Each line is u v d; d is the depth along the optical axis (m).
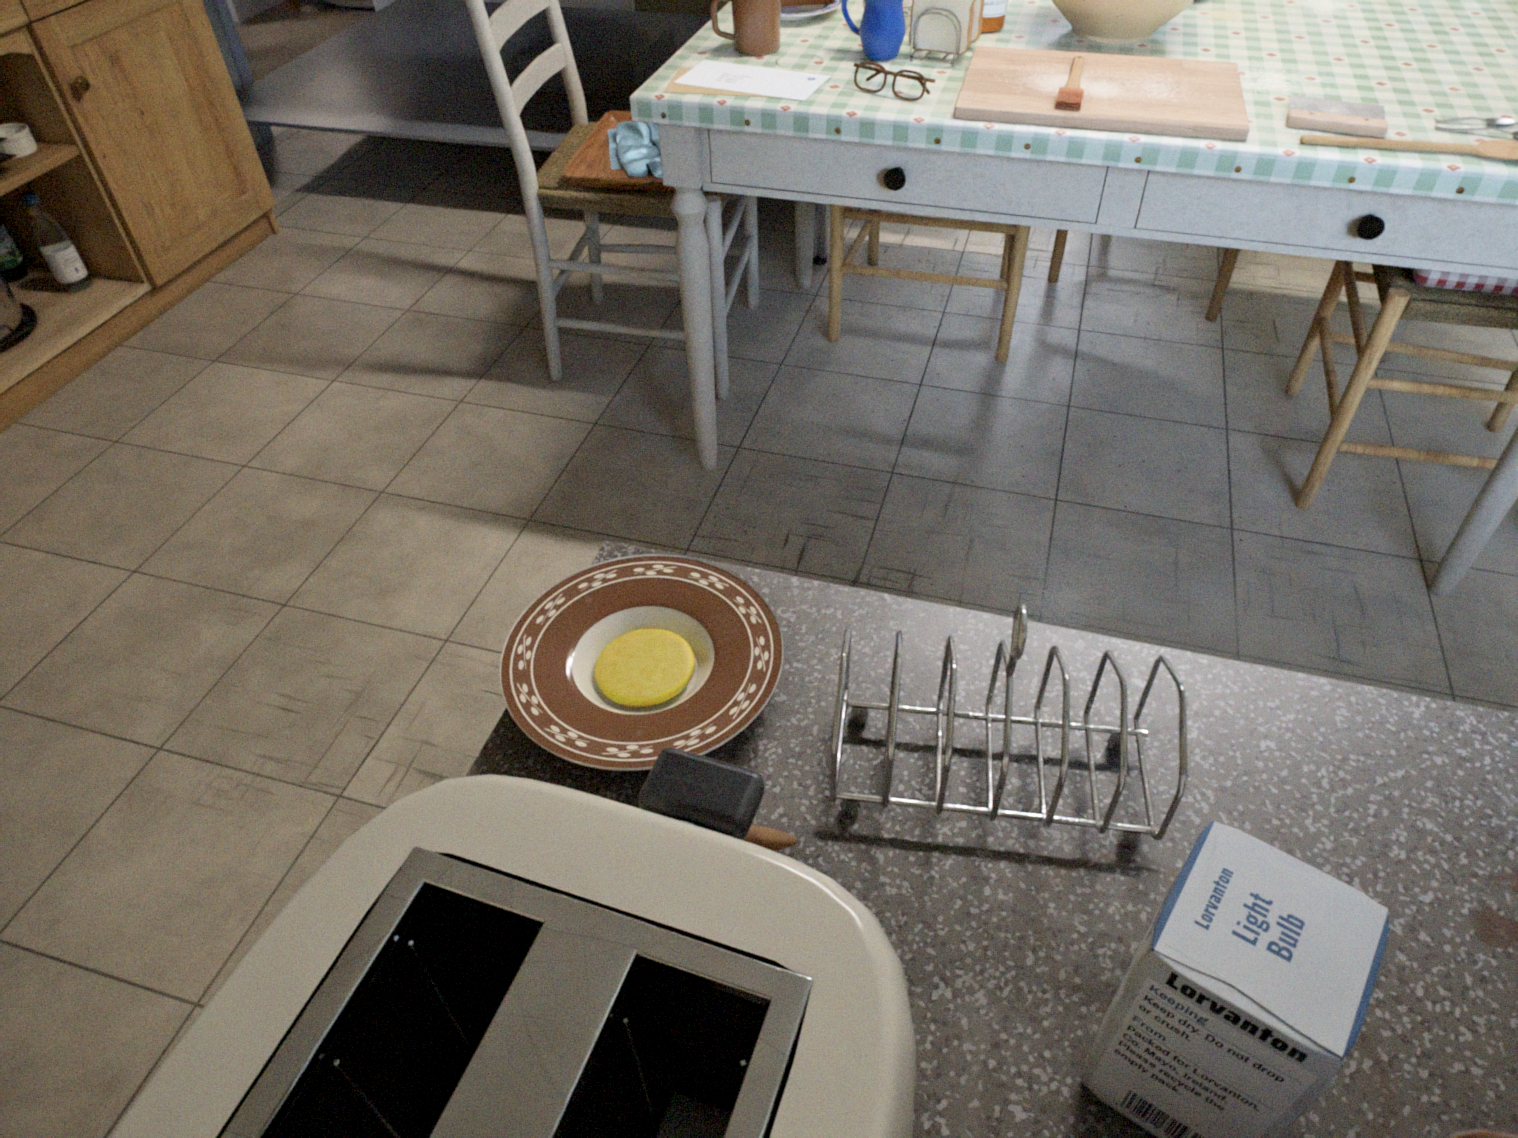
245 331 2.548
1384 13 1.784
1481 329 2.449
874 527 1.980
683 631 0.549
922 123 1.475
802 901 0.242
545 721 0.494
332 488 2.096
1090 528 1.966
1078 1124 0.380
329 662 1.756
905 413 2.247
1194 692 0.524
